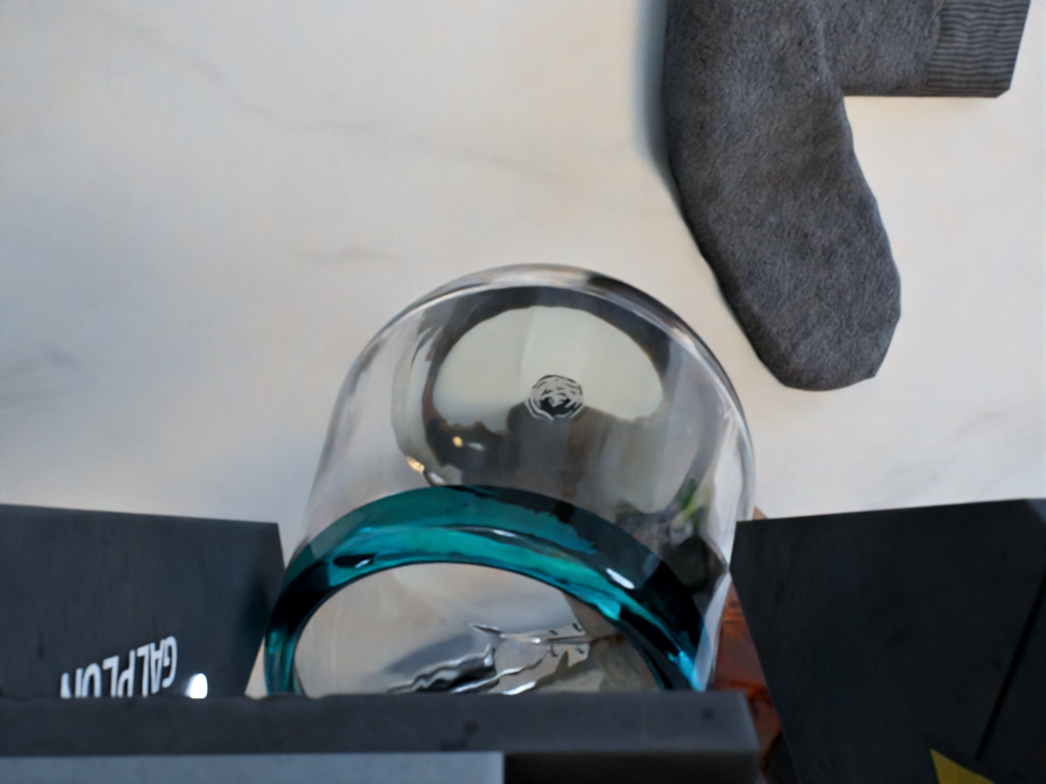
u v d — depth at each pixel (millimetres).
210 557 120
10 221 313
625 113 356
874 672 98
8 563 71
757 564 143
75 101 304
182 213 326
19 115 301
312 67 319
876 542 97
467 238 358
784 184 377
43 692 77
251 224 334
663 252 383
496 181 353
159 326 340
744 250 384
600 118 354
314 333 356
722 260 383
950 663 81
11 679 72
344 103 327
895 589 92
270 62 315
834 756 110
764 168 369
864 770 100
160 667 102
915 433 460
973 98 395
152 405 350
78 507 358
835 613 109
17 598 73
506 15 330
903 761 90
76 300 328
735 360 414
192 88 312
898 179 400
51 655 78
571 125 352
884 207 404
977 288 435
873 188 399
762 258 388
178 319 340
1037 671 68
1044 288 446
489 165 349
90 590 85
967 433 469
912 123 391
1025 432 480
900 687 91
